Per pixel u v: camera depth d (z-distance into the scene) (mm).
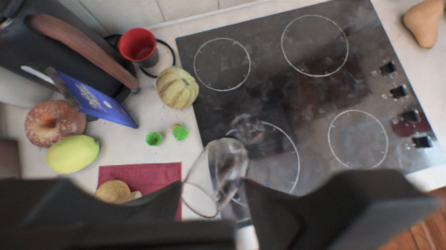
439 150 389
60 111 351
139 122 392
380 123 397
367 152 385
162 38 428
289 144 385
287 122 393
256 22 434
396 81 415
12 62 223
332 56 422
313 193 52
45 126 357
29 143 380
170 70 321
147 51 416
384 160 383
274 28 432
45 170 371
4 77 309
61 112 350
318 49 425
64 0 319
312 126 392
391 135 392
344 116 398
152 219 81
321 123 394
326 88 408
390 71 411
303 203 58
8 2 186
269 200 87
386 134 393
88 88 291
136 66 415
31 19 196
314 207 52
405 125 397
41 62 238
